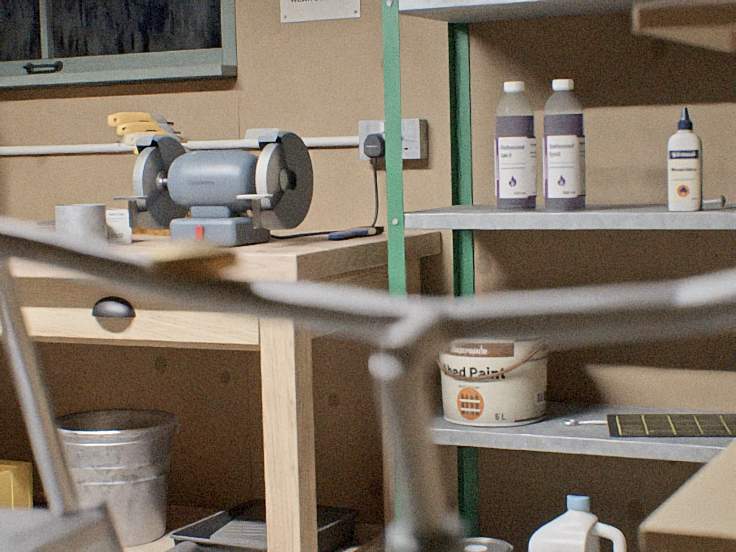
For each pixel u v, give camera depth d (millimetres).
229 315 769
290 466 2680
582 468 3086
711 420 2823
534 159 2764
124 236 3000
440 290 3190
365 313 720
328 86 3263
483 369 2814
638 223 2619
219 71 3301
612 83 2982
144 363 3548
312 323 738
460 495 3187
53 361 3667
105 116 3531
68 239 778
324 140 3256
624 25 2961
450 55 3102
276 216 2752
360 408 3302
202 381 3480
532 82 3056
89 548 1204
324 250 2683
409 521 686
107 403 3607
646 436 2691
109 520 1244
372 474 3304
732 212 2546
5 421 3752
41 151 3599
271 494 2703
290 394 2666
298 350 2670
